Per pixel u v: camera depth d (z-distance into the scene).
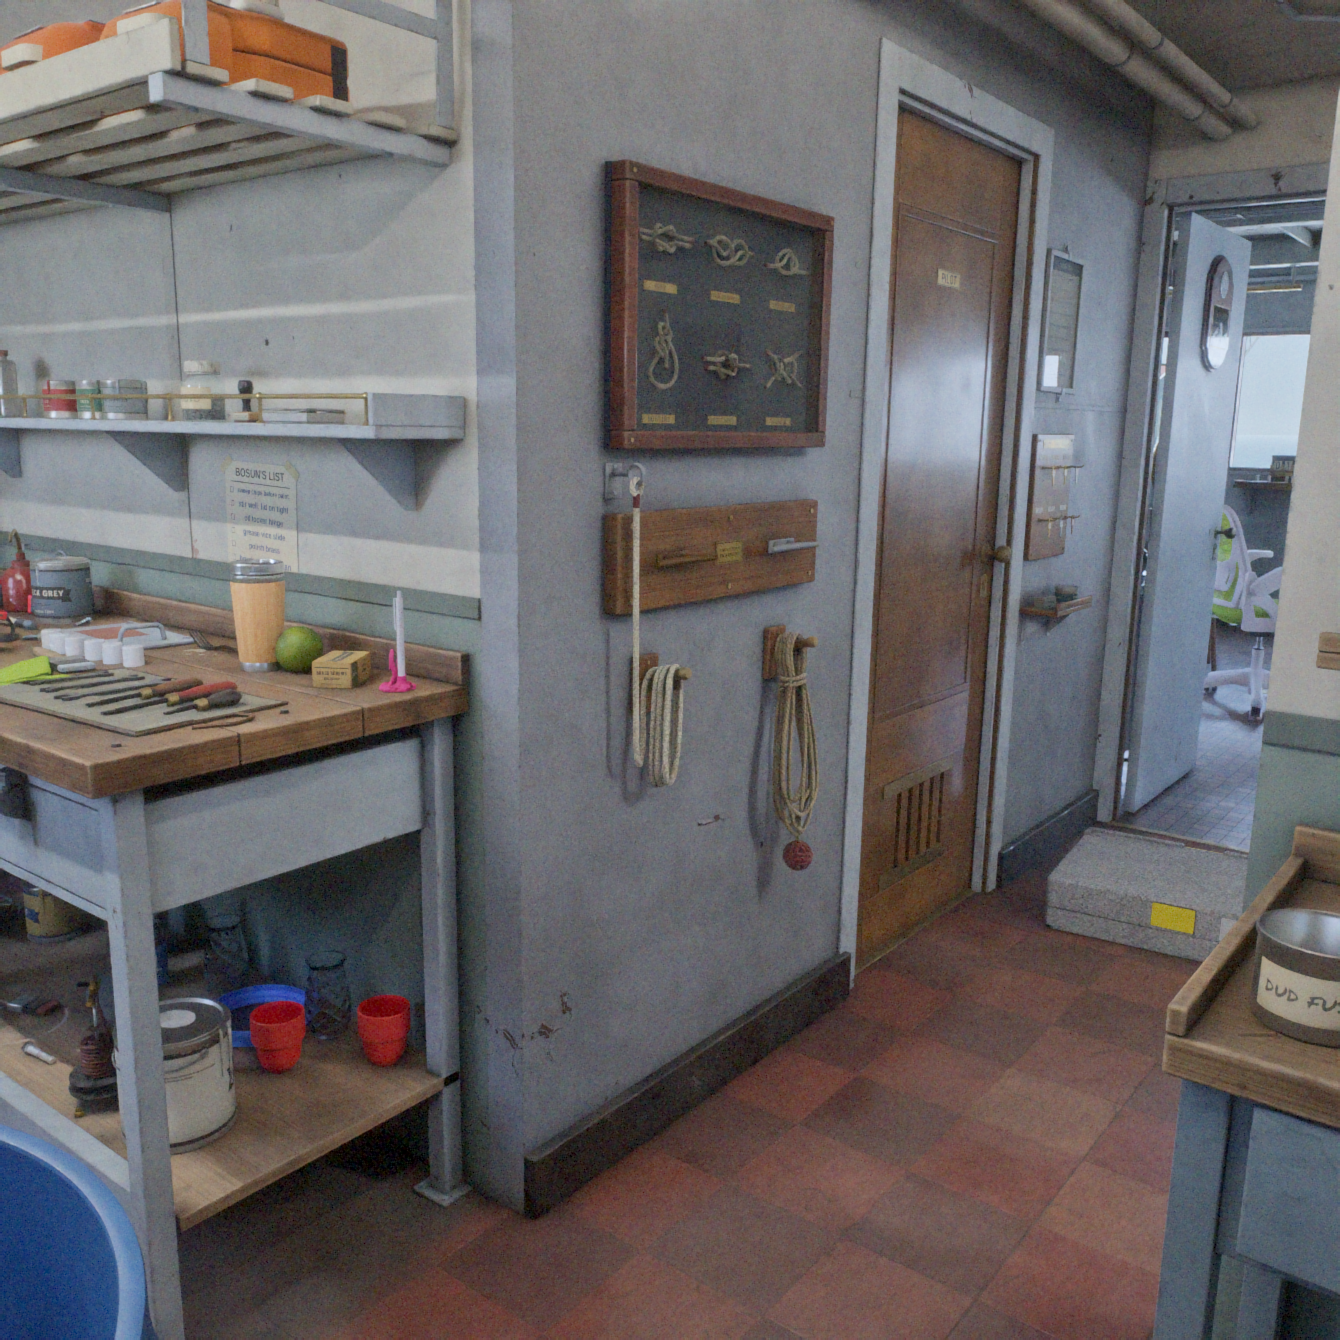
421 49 1.742
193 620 2.303
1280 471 7.997
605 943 2.072
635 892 2.120
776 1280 1.858
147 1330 0.692
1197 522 4.268
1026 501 3.253
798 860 2.368
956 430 2.971
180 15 1.466
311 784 1.742
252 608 1.913
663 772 2.010
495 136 1.681
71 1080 1.876
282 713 1.677
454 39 1.701
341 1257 1.893
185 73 1.403
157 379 2.290
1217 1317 1.306
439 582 1.891
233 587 1.915
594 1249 1.921
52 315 2.492
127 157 1.864
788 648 2.304
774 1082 2.418
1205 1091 0.874
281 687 1.843
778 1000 2.527
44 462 2.606
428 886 1.942
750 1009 2.485
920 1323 1.774
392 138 1.655
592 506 1.893
